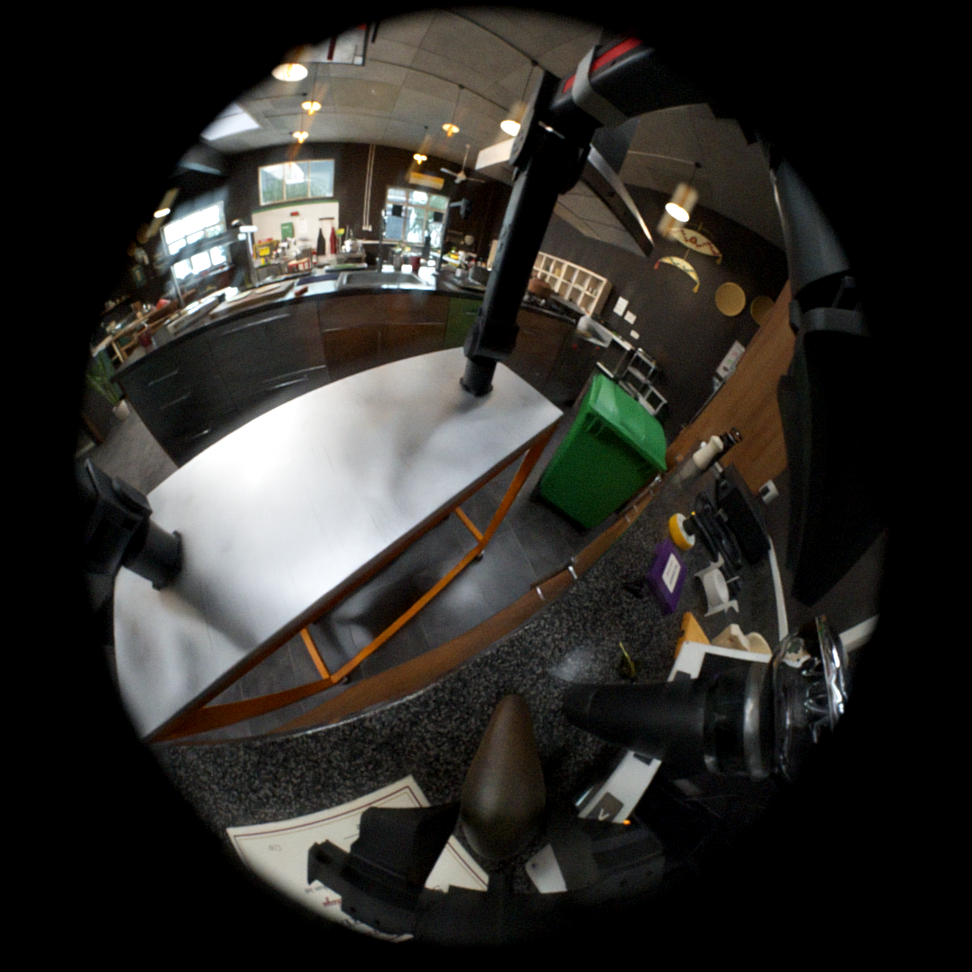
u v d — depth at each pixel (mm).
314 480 217
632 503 601
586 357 1858
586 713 117
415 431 307
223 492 158
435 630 875
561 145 100
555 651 179
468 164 3436
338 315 738
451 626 904
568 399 2276
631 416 850
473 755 112
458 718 128
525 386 482
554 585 552
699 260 1668
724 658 105
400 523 224
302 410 268
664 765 64
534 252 211
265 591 135
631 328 3257
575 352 1707
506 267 225
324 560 176
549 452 1822
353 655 700
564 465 1114
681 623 223
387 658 743
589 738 129
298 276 794
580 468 1069
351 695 318
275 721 392
